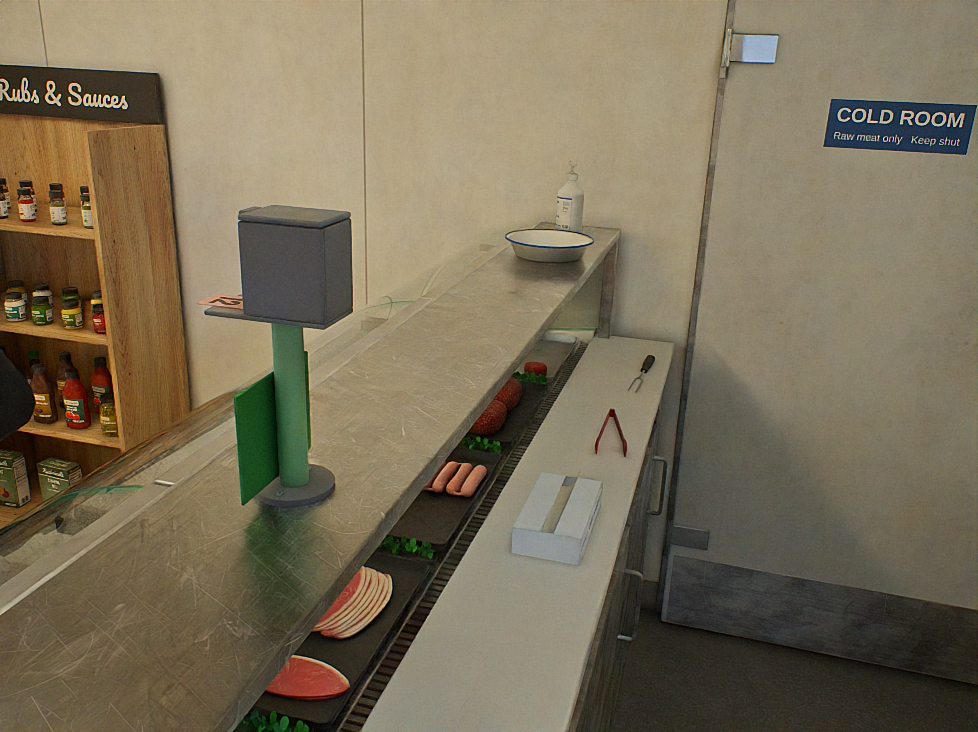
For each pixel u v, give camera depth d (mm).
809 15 2162
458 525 1525
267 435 912
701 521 2678
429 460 1028
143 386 2879
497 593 1337
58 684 648
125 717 619
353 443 1064
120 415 2791
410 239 2730
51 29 2844
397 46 2547
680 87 2368
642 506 2312
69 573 783
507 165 2569
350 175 2717
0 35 2904
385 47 2558
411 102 2589
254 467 895
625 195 2501
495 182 2595
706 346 2499
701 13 2296
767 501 2598
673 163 2437
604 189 2513
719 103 2348
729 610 2747
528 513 1476
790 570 2648
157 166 2808
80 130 2898
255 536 853
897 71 2148
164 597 754
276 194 2809
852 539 2562
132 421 2847
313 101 2673
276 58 2662
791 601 2678
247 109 2742
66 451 3374
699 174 2427
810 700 2524
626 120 2435
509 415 2036
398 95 2593
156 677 659
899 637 2618
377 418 1140
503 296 1748
